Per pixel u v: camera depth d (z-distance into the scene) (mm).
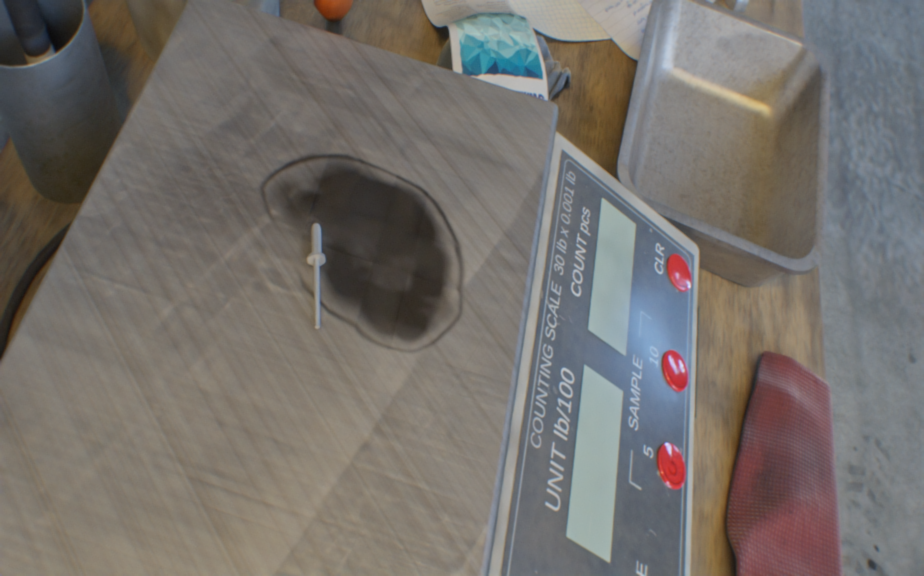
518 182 382
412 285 347
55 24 469
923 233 1793
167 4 494
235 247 346
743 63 580
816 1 2154
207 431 305
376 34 588
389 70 408
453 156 385
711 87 595
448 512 301
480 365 332
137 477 293
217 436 305
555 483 341
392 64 410
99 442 298
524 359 357
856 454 1504
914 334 1655
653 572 354
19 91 419
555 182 410
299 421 311
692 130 576
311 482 300
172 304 329
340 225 358
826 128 522
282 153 374
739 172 561
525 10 612
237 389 315
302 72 400
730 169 562
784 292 517
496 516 304
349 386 321
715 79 592
